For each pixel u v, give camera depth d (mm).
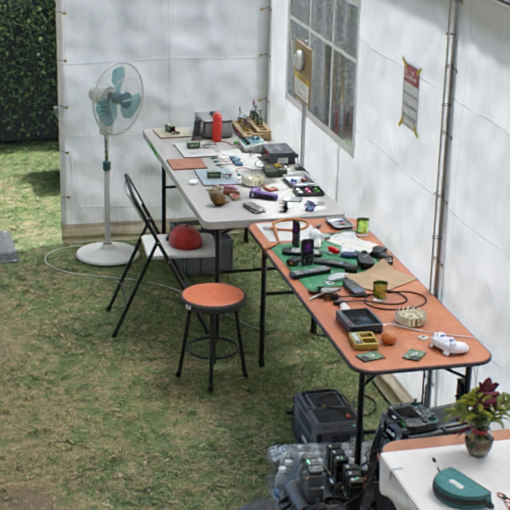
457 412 4756
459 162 5910
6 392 6864
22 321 7699
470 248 5852
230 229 7352
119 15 8503
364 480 5397
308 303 6089
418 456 4805
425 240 6362
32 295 8060
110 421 6604
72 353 7318
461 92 5834
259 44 8797
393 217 6758
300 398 6387
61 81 8554
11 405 6733
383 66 6760
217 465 6198
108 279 8290
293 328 7709
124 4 8490
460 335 5803
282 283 8344
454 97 5920
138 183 8907
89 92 8356
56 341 7458
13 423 6558
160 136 8541
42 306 7909
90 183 8826
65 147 8704
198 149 8293
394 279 6373
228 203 7372
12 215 9357
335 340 5720
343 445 6005
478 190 5737
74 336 7526
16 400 6785
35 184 10048
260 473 6174
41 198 9748
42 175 10257
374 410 6770
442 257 6171
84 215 8888
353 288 6207
